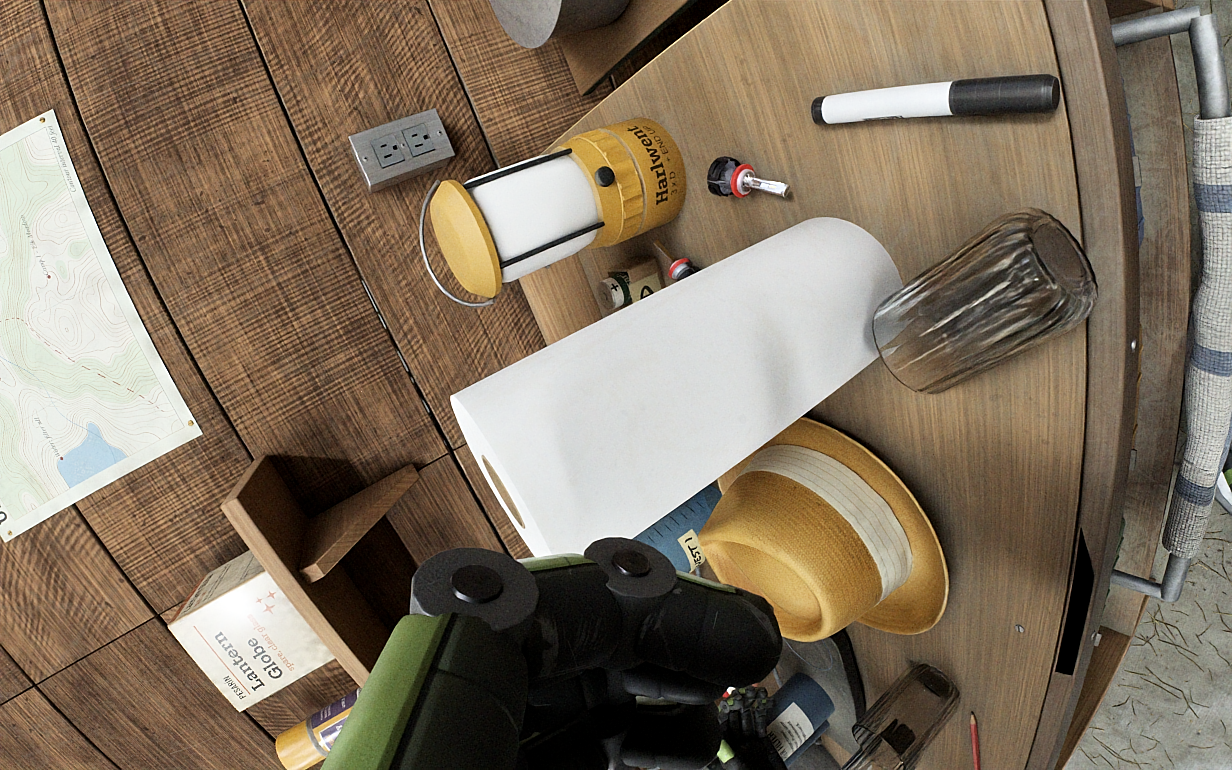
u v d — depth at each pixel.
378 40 0.533
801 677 0.625
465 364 0.649
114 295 0.452
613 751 0.086
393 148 0.531
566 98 0.651
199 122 0.465
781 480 0.432
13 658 0.425
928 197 0.253
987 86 0.185
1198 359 0.207
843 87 0.261
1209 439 0.211
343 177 0.546
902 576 0.389
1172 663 0.824
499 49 0.599
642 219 0.424
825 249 0.286
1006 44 0.178
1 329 0.395
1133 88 0.463
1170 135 0.450
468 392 0.235
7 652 0.425
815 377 0.269
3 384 0.403
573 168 0.382
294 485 0.574
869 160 0.273
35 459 0.429
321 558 0.464
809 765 0.729
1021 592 0.306
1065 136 0.177
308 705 0.613
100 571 0.476
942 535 0.355
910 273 0.286
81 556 0.464
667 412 0.227
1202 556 0.717
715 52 0.323
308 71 0.506
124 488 0.482
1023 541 0.291
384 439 0.617
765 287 0.264
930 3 0.196
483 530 0.694
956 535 0.343
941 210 0.250
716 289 0.264
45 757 0.445
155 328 0.479
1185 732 0.809
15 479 0.419
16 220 0.387
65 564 0.455
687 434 0.231
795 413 0.277
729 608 0.057
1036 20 0.162
